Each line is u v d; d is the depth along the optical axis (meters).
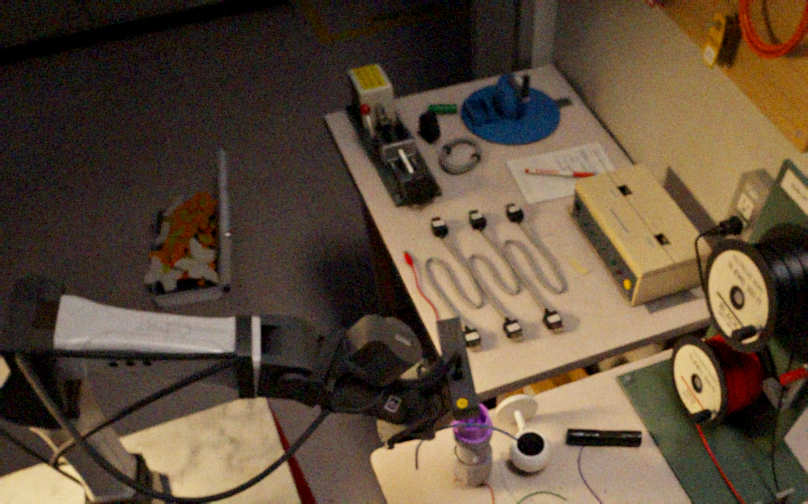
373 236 1.683
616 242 1.190
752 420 1.083
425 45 2.970
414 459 1.065
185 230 2.236
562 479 1.060
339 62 2.888
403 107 1.468
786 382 0.883
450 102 1.483
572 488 1.053
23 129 2.622
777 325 0.846
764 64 0.974
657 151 1.332
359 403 0.749
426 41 2.985
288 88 2.790
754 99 1.018
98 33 2.868
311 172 2.552
